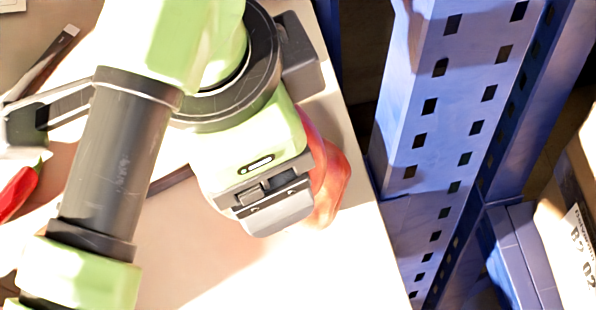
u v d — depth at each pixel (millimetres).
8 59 931
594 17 855
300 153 553
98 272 440
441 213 1040
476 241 1229
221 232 873
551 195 1074
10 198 854
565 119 1918
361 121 1835
